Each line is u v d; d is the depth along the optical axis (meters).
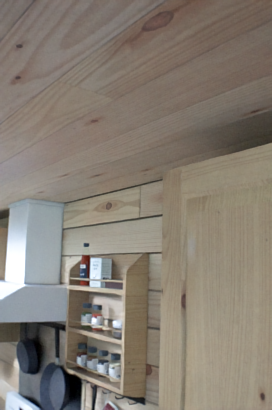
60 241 2.138
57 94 0.840
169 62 0.701
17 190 1.874
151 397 1.451
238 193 0.878
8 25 0.591
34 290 1.755
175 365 0.939
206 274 0.909
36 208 2.082
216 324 0.865
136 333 1.492
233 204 0.879
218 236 0.898
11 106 0.903
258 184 0.838
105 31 0.610
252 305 0.800
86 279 1.717
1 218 3.099
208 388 0.852
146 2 0.538
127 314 1.481
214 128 1.019
